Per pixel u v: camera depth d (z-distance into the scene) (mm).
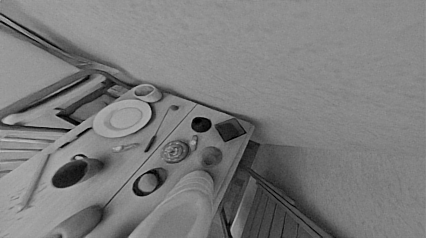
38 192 277
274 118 344
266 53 145
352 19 88
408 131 179
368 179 286
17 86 278
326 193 350
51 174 298
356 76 129
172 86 435
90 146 340
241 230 604
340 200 311
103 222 253
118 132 352
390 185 250
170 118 404
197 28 150
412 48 91
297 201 419
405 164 248
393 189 243
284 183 524
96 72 375
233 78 227
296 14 98
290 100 223
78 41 366
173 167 320
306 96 194
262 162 823
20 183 285
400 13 77
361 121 200
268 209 452
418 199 212
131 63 370
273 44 131
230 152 350
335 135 293
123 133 350
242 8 109
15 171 298
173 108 406
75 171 287
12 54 251
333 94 167
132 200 276
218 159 331
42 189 280
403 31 84
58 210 261
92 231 245
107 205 269
